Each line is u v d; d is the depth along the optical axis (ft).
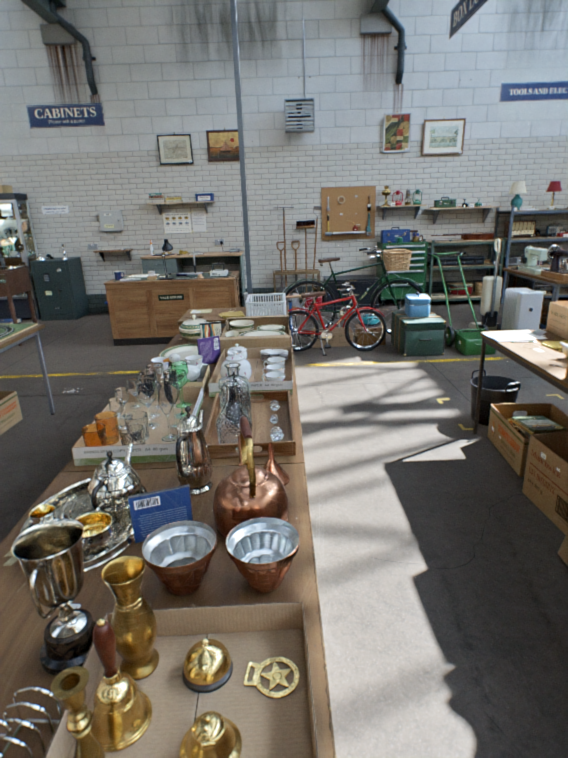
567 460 8.425
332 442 10.705
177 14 22.221
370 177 24.604
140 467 5.024
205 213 25.024
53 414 12.785
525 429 9.518
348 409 12.447
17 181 24.392
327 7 22.231
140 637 2.603
